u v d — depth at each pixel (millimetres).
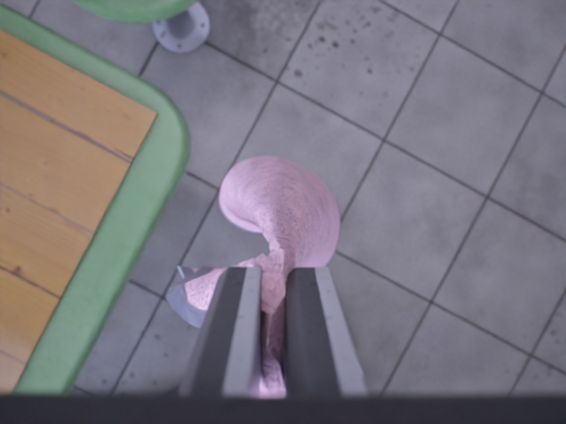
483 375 1231
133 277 1186
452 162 1211
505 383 1234
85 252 439
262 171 200
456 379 1228
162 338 1193
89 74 435
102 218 438
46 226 434
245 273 98
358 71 1194
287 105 1189
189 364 66
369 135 1200
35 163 432
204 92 1180
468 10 1201
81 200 434
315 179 258
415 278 1215
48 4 1157
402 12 1194
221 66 1179
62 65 430
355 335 1213
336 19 1188
